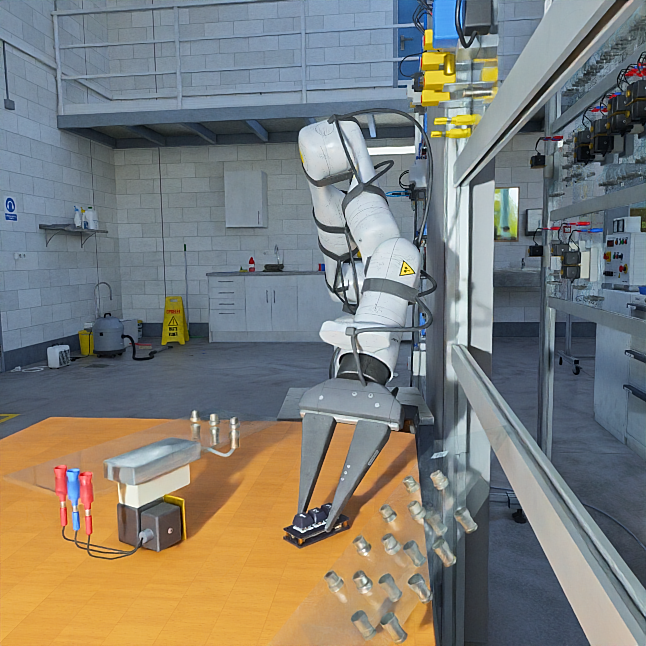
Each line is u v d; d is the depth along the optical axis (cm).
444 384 115.9
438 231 129.3
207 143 807.0
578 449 334.6
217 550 63.8
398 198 790.3
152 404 454.0
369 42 772.5
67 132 713.0
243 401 459.0
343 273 137.5
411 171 188.6
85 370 599.2
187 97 809.2
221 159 813.1
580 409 420.1
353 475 67.8
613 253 367.1
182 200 826.2
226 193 784.1
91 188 768.8
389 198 791.7
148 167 826.8
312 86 783.6
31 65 642.9
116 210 837.3
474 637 122.7
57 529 69.4
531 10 744.6
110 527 69.7
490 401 67.6
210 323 780.8
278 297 765.9
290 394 152.5
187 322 833.5
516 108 50.8
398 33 763.6
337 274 129.1
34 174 648.0
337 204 113.9
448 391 113.5
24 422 408.8
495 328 794.0
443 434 118.8
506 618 180.3
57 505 76.2
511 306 788.2
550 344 234.6
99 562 61.7
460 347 108.8
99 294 789.1
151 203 832.0
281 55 787.8
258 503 75.9
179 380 542.5
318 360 636.2
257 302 770.0
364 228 89.4
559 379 521.3
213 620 51.5
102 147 797.7
